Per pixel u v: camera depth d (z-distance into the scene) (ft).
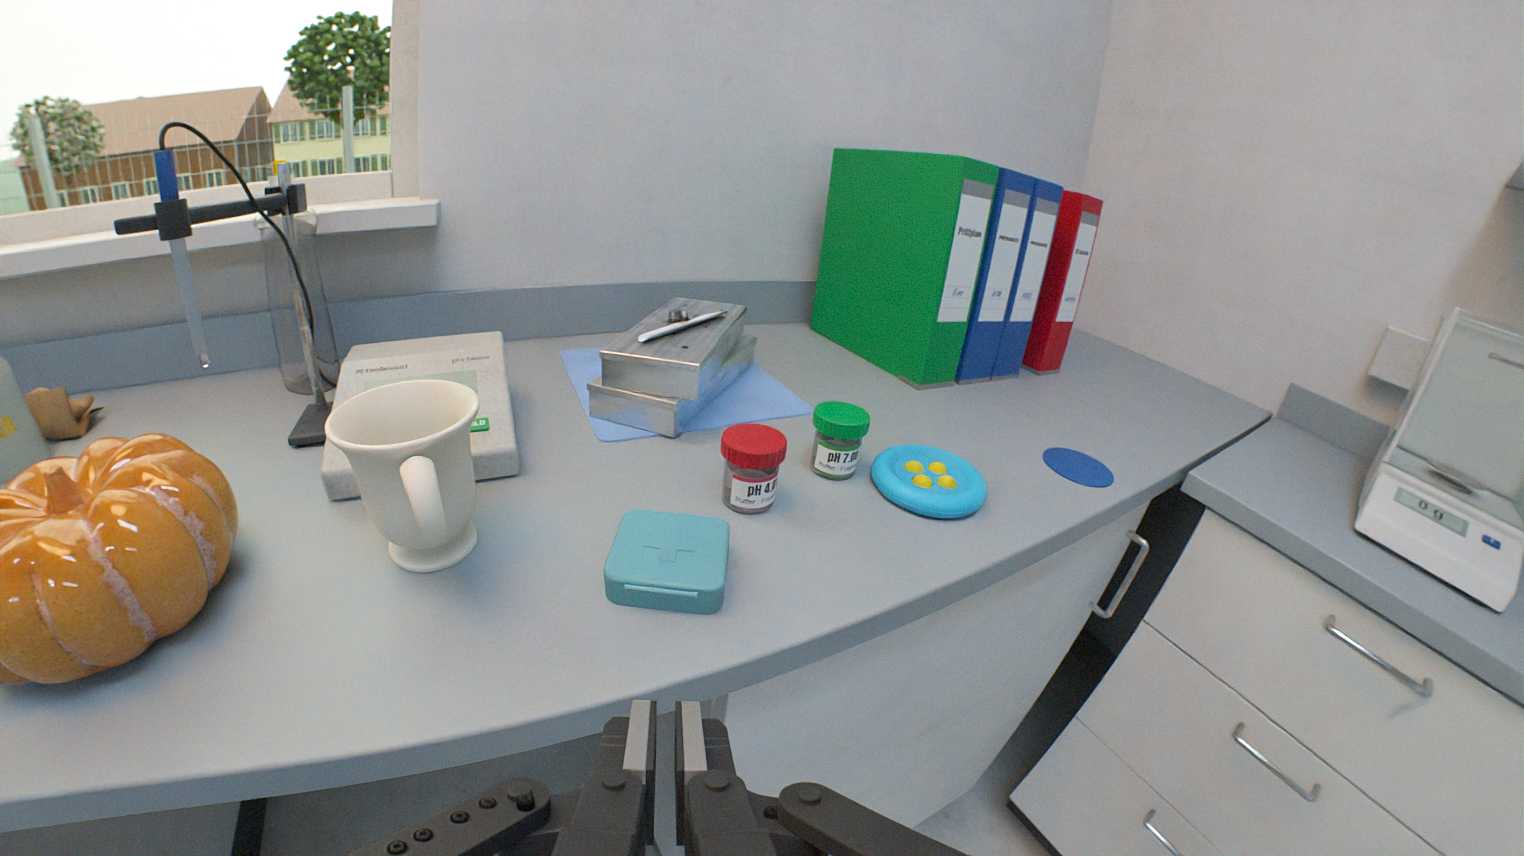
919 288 2.268
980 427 2.065
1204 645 1.836
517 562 1.128
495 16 1.827
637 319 2.726
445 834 0.225
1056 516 1.507
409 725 0.719
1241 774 1.610
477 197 2.157
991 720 2.253
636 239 2.600
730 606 1.092
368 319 2.086
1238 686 1.677
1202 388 3.121
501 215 2.244
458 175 2.073
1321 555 1.380
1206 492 1.811
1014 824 3.021
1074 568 1.777
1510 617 0.975
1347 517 1.601
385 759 0.675
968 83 3.042
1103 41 3.404
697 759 0.350
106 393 1.501
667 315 2.106
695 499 1.439
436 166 2.010
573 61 2.071
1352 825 1.163
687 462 1.611
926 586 1.195
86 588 0.522
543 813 0.269
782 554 1.265
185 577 0.688
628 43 2.137
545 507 1.327
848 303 2.738
